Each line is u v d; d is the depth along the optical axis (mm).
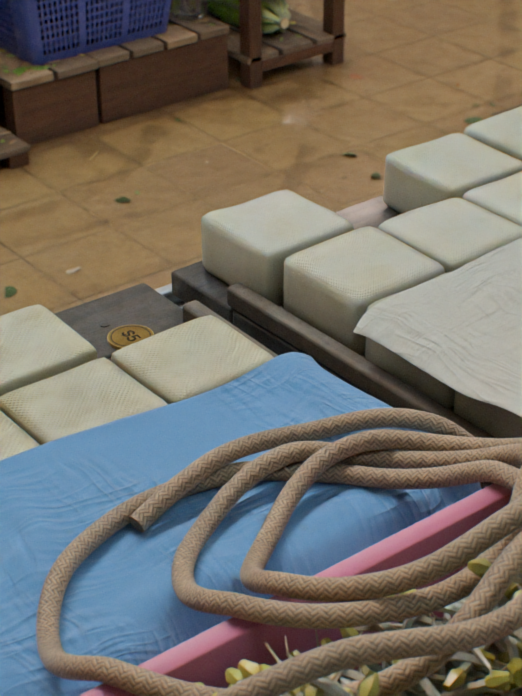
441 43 3786
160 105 3437
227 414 793
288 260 926
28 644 643
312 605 592
